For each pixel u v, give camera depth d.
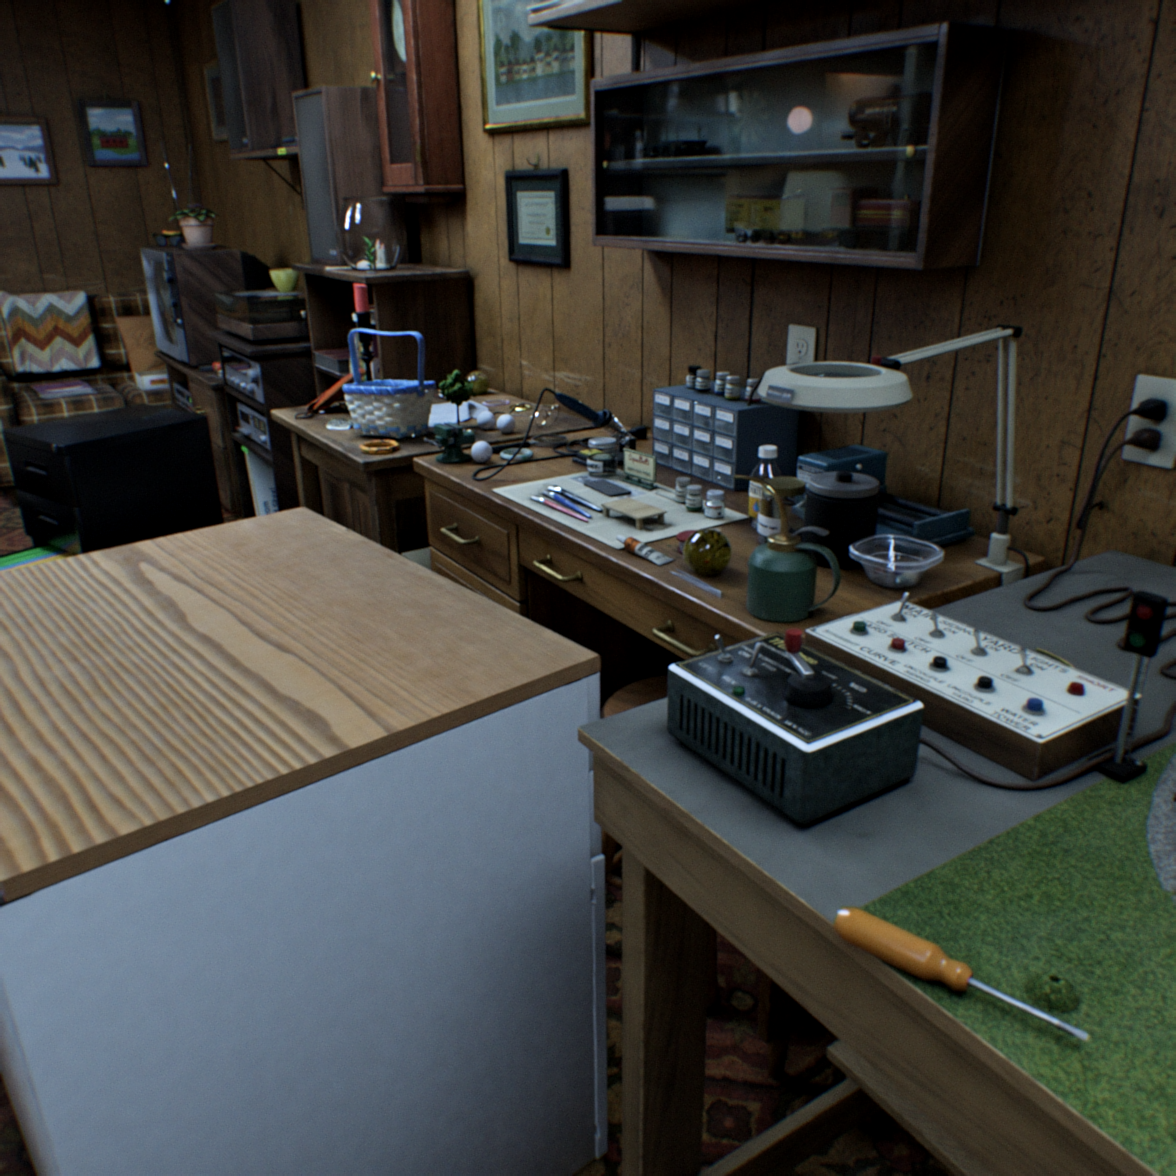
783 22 1.713
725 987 1.727
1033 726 0.869
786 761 0.790
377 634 1.200
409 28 2.579
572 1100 1.347
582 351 2.457
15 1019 0.820
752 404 1.814
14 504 4.413
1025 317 1.454
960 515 1.528
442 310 2.832
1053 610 1.203
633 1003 1.050
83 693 1.070
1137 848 0.774
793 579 1.254
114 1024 0.878
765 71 1.742
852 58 1.574
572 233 2.384
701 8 1.753
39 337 4.666
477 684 1.076
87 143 4.793
